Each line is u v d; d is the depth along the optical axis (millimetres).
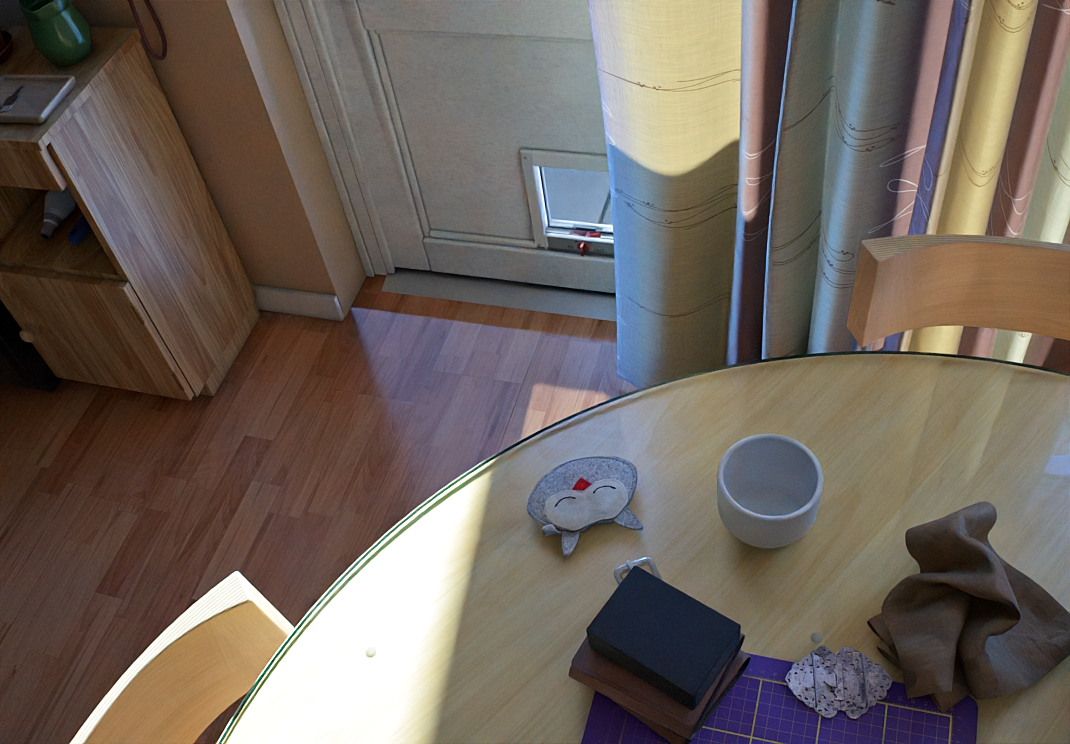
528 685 870
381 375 2113
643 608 807
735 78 1423
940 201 1289
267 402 2106
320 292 2190
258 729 873
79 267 1842
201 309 2043
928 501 930
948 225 1339
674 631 791
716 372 1056
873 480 952
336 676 896
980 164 1213
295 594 1814
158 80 1833
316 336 2207
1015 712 799
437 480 1931
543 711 853
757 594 895
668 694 787
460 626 913
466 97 1885
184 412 2118
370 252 2248
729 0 1326
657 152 1502
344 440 2019
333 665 903
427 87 1892
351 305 2252
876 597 879
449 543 968
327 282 2156
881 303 1098
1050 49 1082
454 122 1940
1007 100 1150
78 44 1646
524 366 2080
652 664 777
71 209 1927
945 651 786
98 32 1732
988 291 1123
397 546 973
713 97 1435
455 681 880
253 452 2028
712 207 1594
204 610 904
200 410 2116
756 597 894
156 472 2027
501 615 914
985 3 1146
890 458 965
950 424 979
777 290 1557
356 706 876
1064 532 892
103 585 1874
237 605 898
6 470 2080
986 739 789
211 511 1951
